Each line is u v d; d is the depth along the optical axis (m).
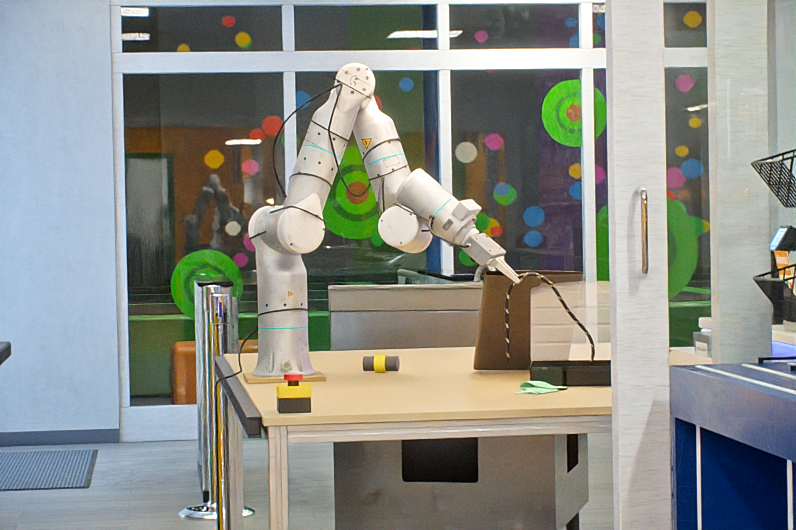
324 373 5.075
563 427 4.082
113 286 10.723
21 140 10.649
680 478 3.748
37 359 10.681
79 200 10.693
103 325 10.721
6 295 10.654
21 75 10.643
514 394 4.386
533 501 6.424
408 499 6.525
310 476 9.196
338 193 10.931
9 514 8.185
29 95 10.650
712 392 3.472
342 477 6.577
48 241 10.677
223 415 7.083
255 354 5.830
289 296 4.851
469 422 4.055
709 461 3.679
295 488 8.800
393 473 6.535
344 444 6.573
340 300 6.581
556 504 6.421
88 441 10.718
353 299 6.570
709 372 3.578
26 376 10.675
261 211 4.911
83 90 10.685
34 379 10.681
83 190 10.694
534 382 4.500
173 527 7.755
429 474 7.007
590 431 4.088
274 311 4.847
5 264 10.651
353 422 4.013
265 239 4.860
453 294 6.487
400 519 6.533
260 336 4.883
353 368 5.223
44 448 10.542
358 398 4.363
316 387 4.665
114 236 10.719
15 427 10.673
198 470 9.252
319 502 8.355
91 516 8.085
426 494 6.509
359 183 10.945
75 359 10.706
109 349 10.727
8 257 10.652
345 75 4.866
